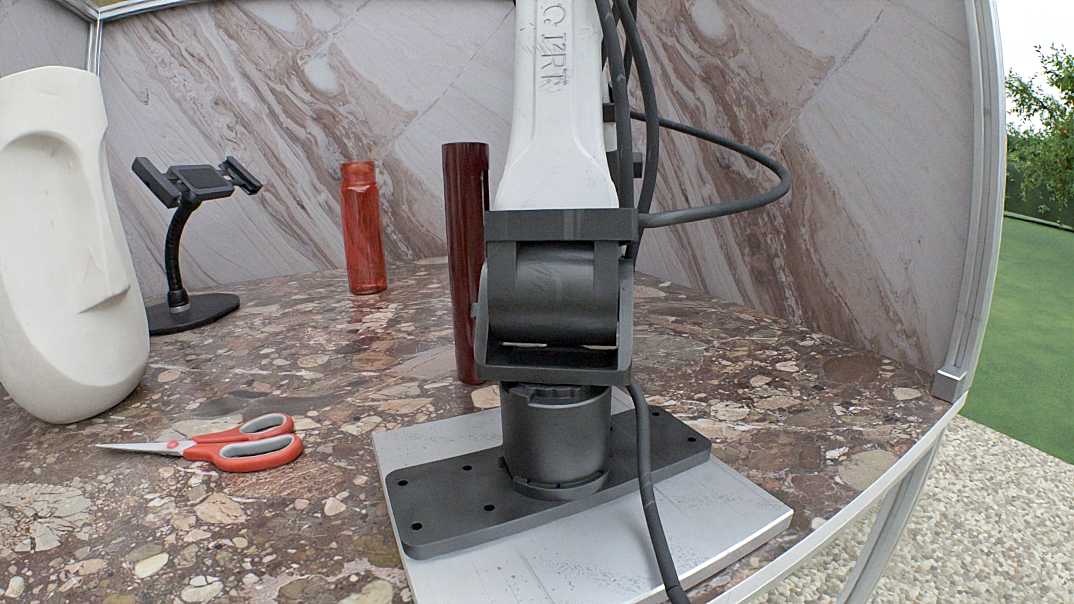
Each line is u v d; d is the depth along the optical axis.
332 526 0.243
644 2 0.723
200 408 0.370
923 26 0.324
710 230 0.692
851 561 0.918
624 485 0.251
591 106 0.227
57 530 0.179
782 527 0.223
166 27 0.691
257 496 0.261
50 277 0.271
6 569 0.129
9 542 0.148
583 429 0.232
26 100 0.222
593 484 0.241
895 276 0.424
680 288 0.755
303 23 0.828
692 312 0.629
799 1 0.457
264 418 0.344
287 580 0.197
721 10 0.576
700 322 0.587
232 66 0.788
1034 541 0.728
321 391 0.417
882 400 0.354
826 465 0.279
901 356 0.425
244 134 0.840
